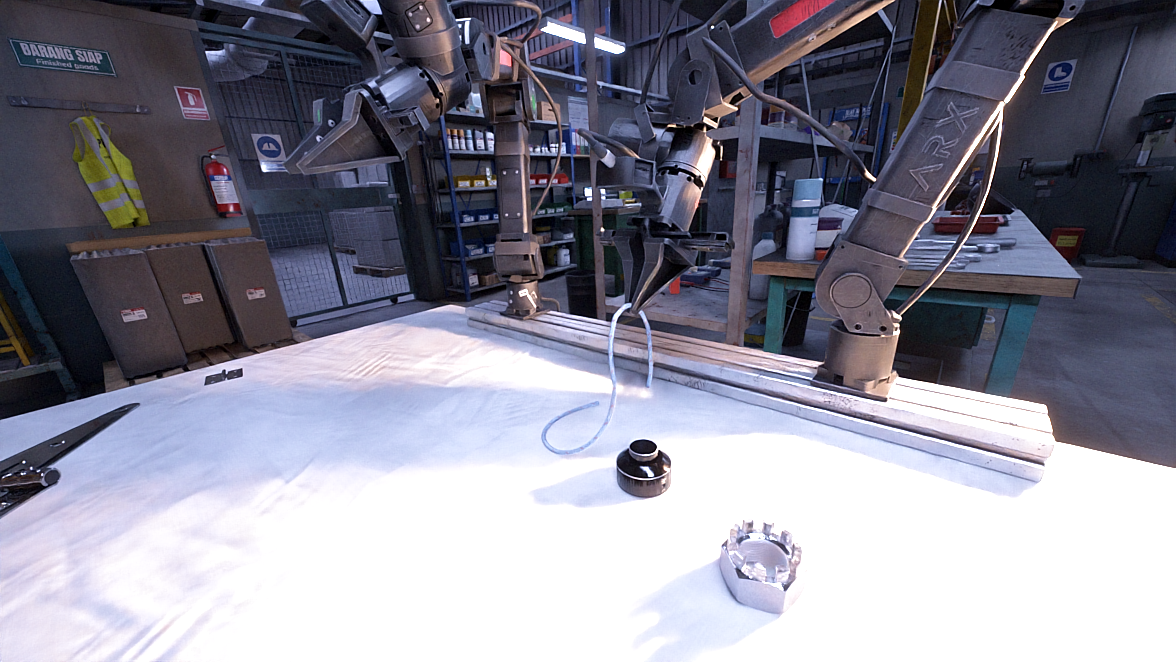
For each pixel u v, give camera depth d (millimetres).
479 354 733
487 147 4575
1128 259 4439
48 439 529
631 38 7963
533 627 264
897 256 389
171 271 2851
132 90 2877
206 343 3055
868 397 428
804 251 1106
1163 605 253
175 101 3036
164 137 3028
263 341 3054
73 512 396
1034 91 4792
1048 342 2650
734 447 431
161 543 351
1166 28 4136
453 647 255
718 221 4796
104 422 563
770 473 389
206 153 3207
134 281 2515
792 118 2033
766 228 2330
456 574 305
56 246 2755
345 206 4205
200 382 687
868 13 370
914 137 358
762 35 382
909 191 370
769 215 2310
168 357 2689
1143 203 4520
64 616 291
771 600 259
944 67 341
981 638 242
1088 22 4574
